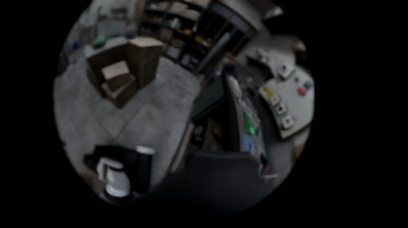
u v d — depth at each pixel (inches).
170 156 27.76
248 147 7.78
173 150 30.28
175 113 43.98
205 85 66.49
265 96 18.94
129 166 13.79
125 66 24.34
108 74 17.60
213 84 35.84
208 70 93.52
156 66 42.93
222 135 21.08
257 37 36.32
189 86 66.46
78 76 16.81
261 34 30.02
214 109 24.86
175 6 36.05
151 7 37.67
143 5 35.21
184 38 77.13
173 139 33.94
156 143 29.07
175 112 44.39
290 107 6.65
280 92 11.92
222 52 72.80
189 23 61.27
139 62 26.65
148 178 13.50
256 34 36.60
